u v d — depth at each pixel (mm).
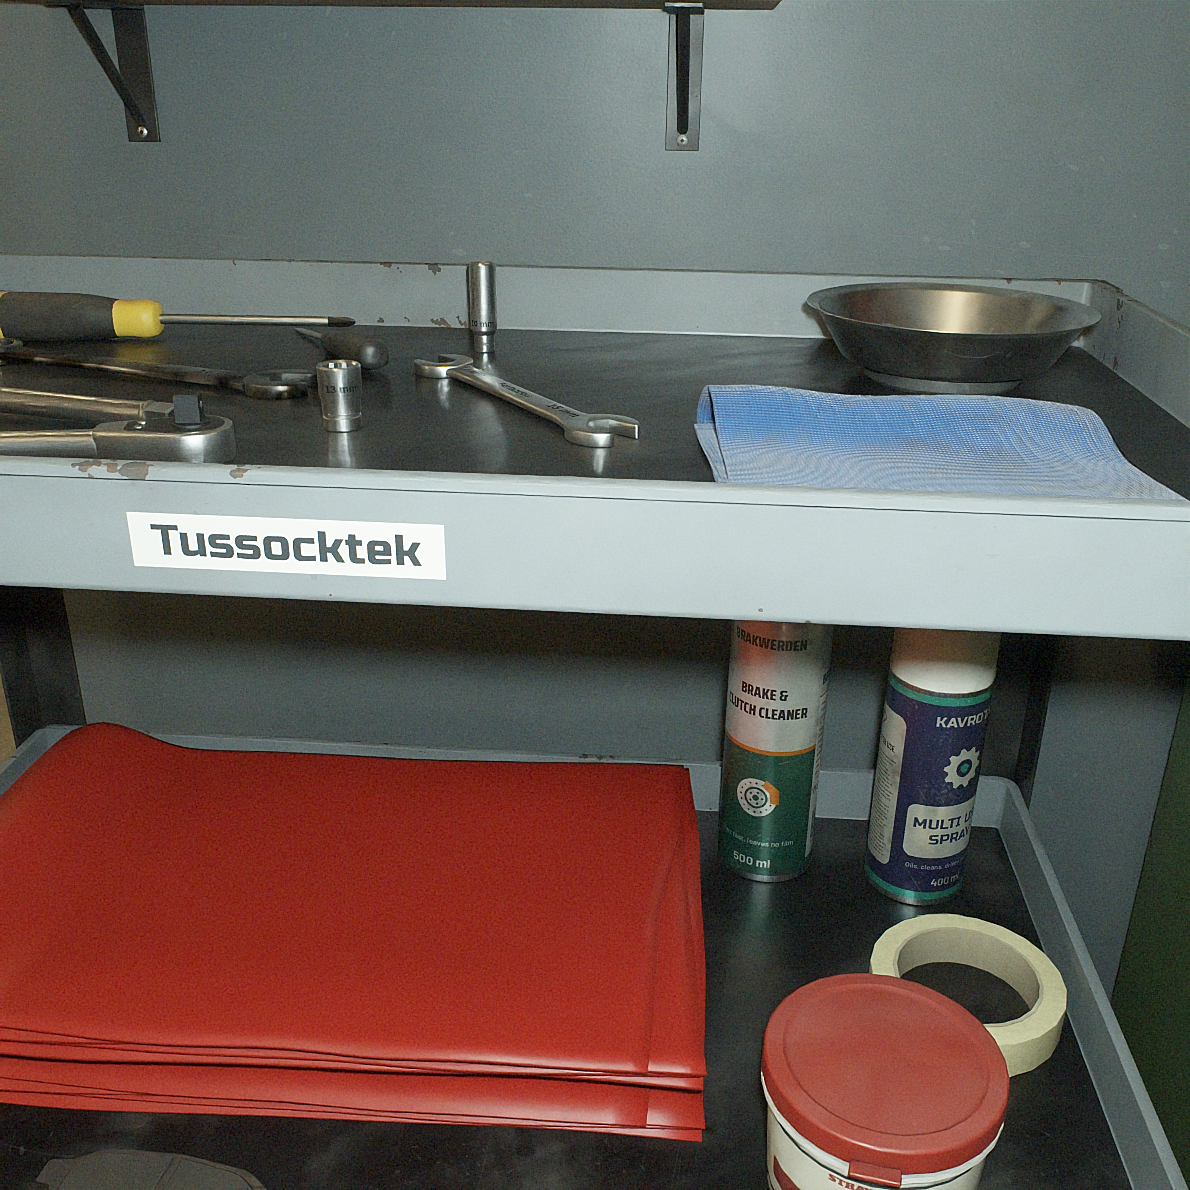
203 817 793
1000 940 720
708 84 847
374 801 813
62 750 823
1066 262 874
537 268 743
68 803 777
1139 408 595
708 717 1049
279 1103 624
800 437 503
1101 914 1095
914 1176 511
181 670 1076
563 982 647
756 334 747
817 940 756
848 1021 576
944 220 869
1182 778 912
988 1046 560
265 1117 623
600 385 624
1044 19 813
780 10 824
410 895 722
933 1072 547
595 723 1061
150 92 877
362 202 900
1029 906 787
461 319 760
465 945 679
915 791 756
